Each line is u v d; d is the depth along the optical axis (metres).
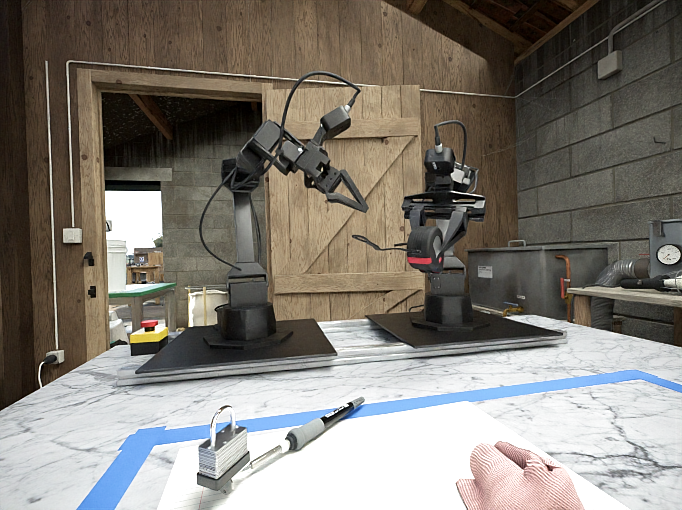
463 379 0.594
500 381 0.580
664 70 1.496
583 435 0.406
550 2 2.148
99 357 0.799
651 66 1.546
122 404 0.532
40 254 1.774
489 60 2.340
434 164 0.557
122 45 1.855
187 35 1.925
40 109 1.773
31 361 1.714
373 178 1.932
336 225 1.935
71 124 1.804
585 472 0.339
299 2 2.062
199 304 4.027
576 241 1.945
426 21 2.240
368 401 0.517
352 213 1.949
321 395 0.544
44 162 1.778
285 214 1.961
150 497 0.322
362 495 0.315
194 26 1.933
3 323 1.626
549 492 0.243
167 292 2.631
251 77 2.001
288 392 0.560
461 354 0.739
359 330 1.001
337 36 2.113
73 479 0.352
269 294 2.025
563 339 0.798
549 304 1.542
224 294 4.151
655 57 1.529
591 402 0.492
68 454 0.398
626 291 1.199
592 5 1.869
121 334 3.072
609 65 1.693
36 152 1.770
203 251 4.549
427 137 2.243
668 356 0.686
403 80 2.207
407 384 0.579
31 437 0.440
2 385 1.741
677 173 1.460
